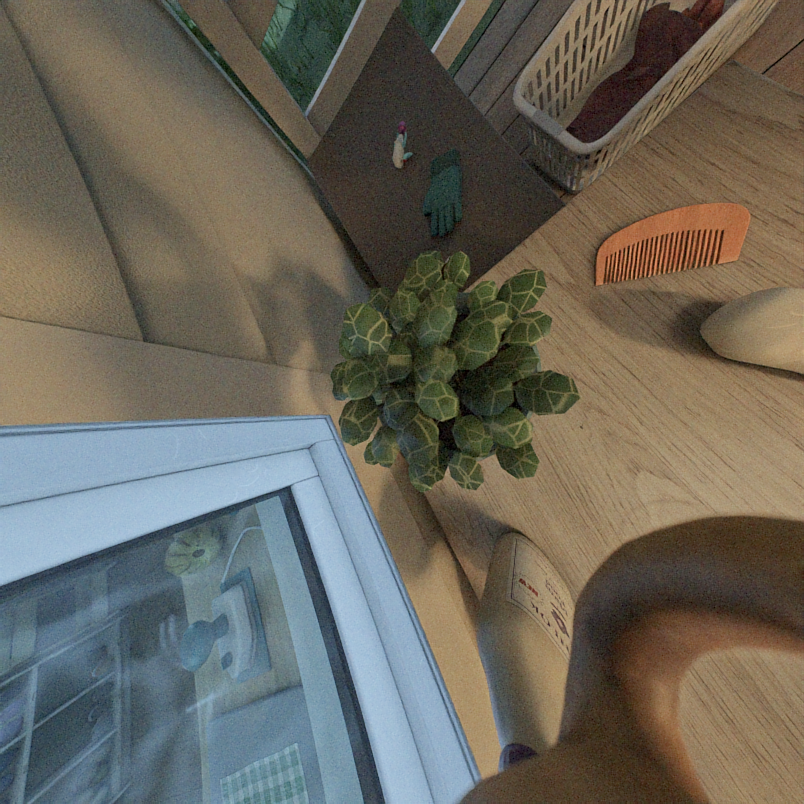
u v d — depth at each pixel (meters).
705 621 0.052
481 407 0.157
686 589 0.051
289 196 0.812
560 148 0.943
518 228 0.682
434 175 0.780
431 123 0.811
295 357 0.372
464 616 0.349
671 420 0.286
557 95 1.032
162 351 0.228
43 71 0.337
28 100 0.291
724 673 0.272
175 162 0.422
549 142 0.969
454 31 1.154
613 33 0.987
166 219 0.335
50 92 0.325
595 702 0.068
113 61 0.459
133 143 0.375
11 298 0.186
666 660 0.065
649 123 0.935
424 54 0.831
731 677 0.270
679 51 0.936
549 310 0.341
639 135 0.958
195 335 0.267
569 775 0.051
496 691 0.188
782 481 0.257
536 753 0.159
